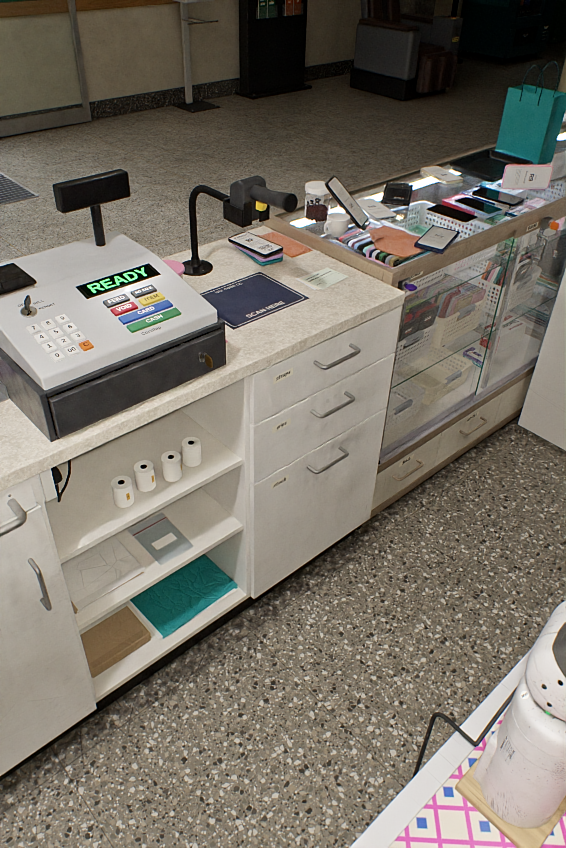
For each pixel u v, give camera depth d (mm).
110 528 1448
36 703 1509
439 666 1910
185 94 6682
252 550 1824
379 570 2175
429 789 848
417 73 6941
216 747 1717
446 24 6963
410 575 2162
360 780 1661
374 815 1599
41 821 1572
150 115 6391
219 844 1543
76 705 1615
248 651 1934
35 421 1239
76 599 1565
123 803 1607
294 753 1709
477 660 1928
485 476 2537
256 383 1486
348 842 1552
